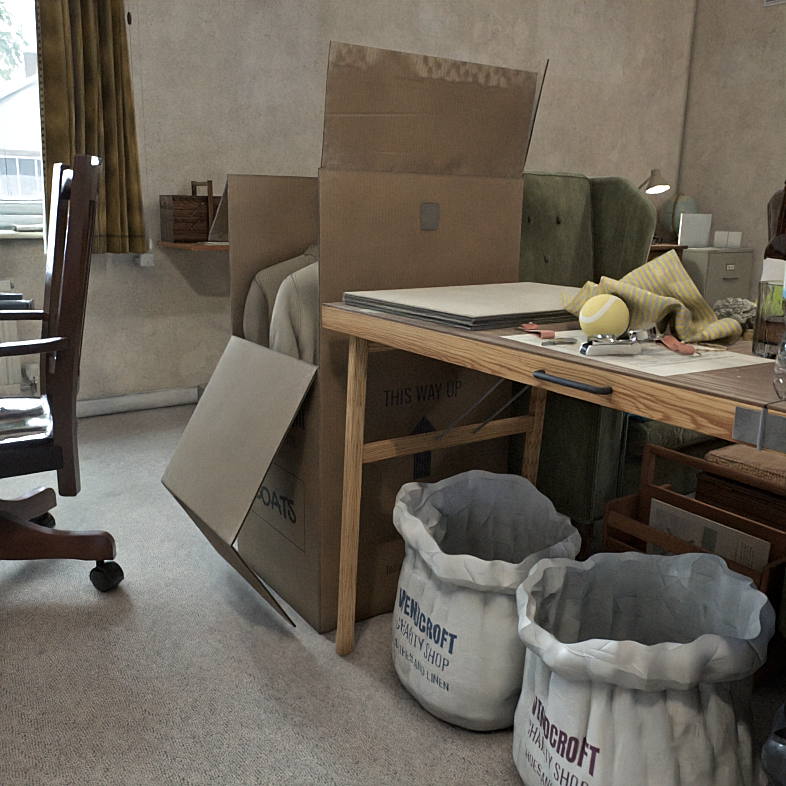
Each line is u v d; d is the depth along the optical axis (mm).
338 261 1527
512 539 1624
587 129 4702
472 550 1674
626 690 1033
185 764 1295
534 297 1421
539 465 1915
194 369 3613
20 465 1652
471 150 1643
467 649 1330
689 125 5153
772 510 1784
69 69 2891
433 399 1734
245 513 1538
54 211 1965
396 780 1268
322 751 1332
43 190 2929
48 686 1496
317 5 3585
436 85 1538
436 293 1459
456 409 1778
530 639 1126
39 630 1691
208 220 3259
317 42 3622
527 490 1566
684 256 4721
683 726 1028
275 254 1938
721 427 788
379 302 1355
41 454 1672
